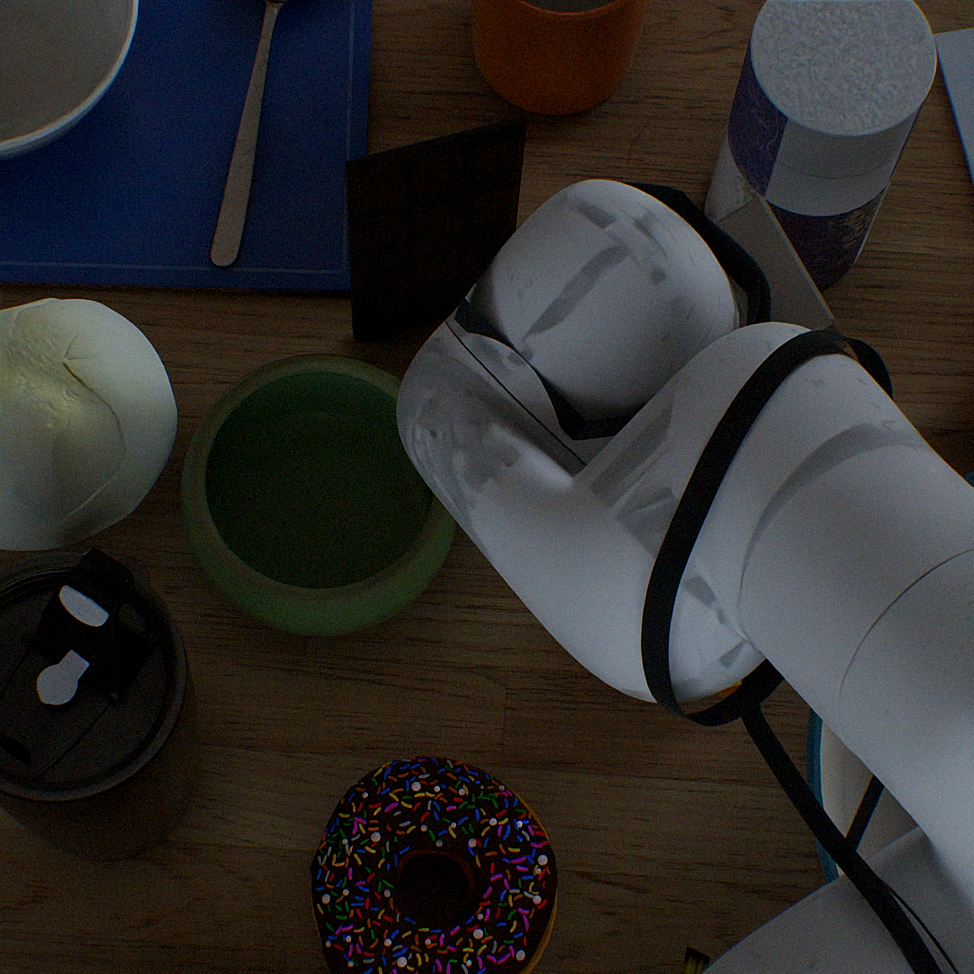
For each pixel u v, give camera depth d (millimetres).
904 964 697
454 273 1061
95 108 1135
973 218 1137
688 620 735
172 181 1124
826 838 728
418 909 1026
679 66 1158
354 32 1152
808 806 740
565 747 1051
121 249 1112
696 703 1059
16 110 1126
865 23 986
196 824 1035
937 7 1172
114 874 1027
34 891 1024
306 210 1121
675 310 792
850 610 684
